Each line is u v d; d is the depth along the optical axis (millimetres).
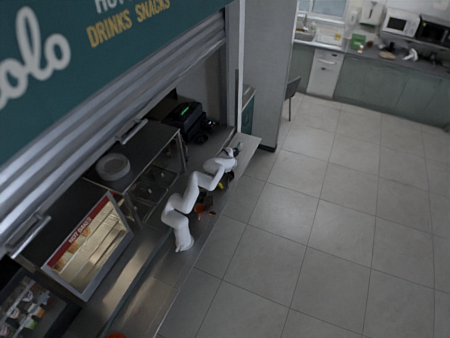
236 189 3211
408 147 3721
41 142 875
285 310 2281
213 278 2483
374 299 2316
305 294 2373
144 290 1600
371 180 3297
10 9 543
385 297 2322
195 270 2536
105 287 1554
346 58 3912
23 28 593
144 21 993
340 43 3948
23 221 860
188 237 1737
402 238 2734
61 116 790
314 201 3085
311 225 2867
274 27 2509
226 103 2445
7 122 635
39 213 909
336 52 3902
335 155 3607
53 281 1565
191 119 2419
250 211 2995
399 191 3172
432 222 2857
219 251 2669
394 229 2812
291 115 4235
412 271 2479
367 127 4029
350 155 3606
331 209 3007
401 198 3099
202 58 1702
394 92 3943
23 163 827
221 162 1837
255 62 2848
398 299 2302
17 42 592
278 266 2560
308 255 2633
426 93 3732
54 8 651
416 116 4098
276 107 3135
